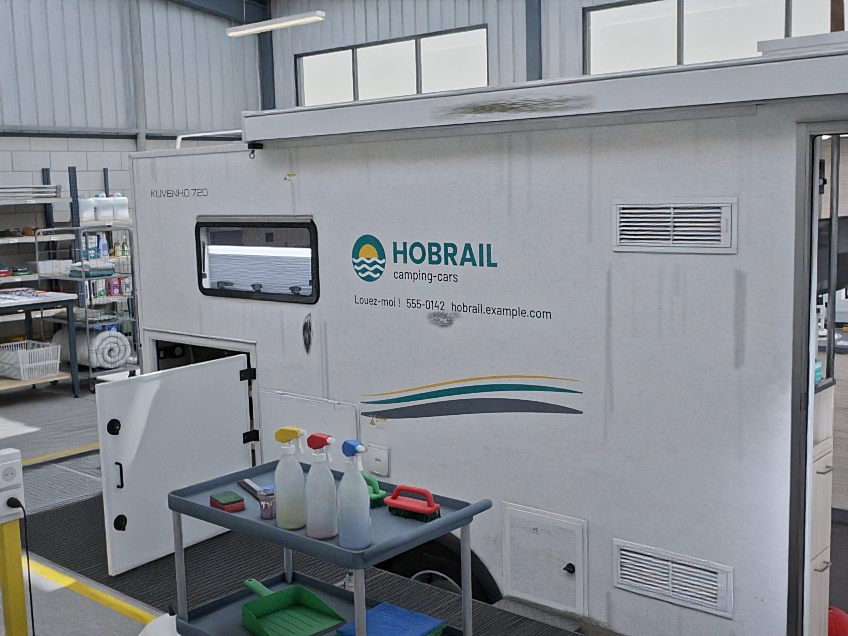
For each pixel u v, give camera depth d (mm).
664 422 3612
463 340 4196
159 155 5476
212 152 5164
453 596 4236
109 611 4172
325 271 4709
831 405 3525
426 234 4264
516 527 4102
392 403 4516
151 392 4645
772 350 3315
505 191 3963
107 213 11085
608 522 3821
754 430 3389
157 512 4711
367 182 4460
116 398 4487
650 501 3689
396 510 2575
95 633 3966
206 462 4944
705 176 3400
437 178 4187
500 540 4188
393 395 4506
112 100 11756
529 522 4055
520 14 10556
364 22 12050
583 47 10124
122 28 11795
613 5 9846
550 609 4047
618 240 3642
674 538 3640
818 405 3555
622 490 3763
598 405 3790
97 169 11587
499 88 3791
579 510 3904
